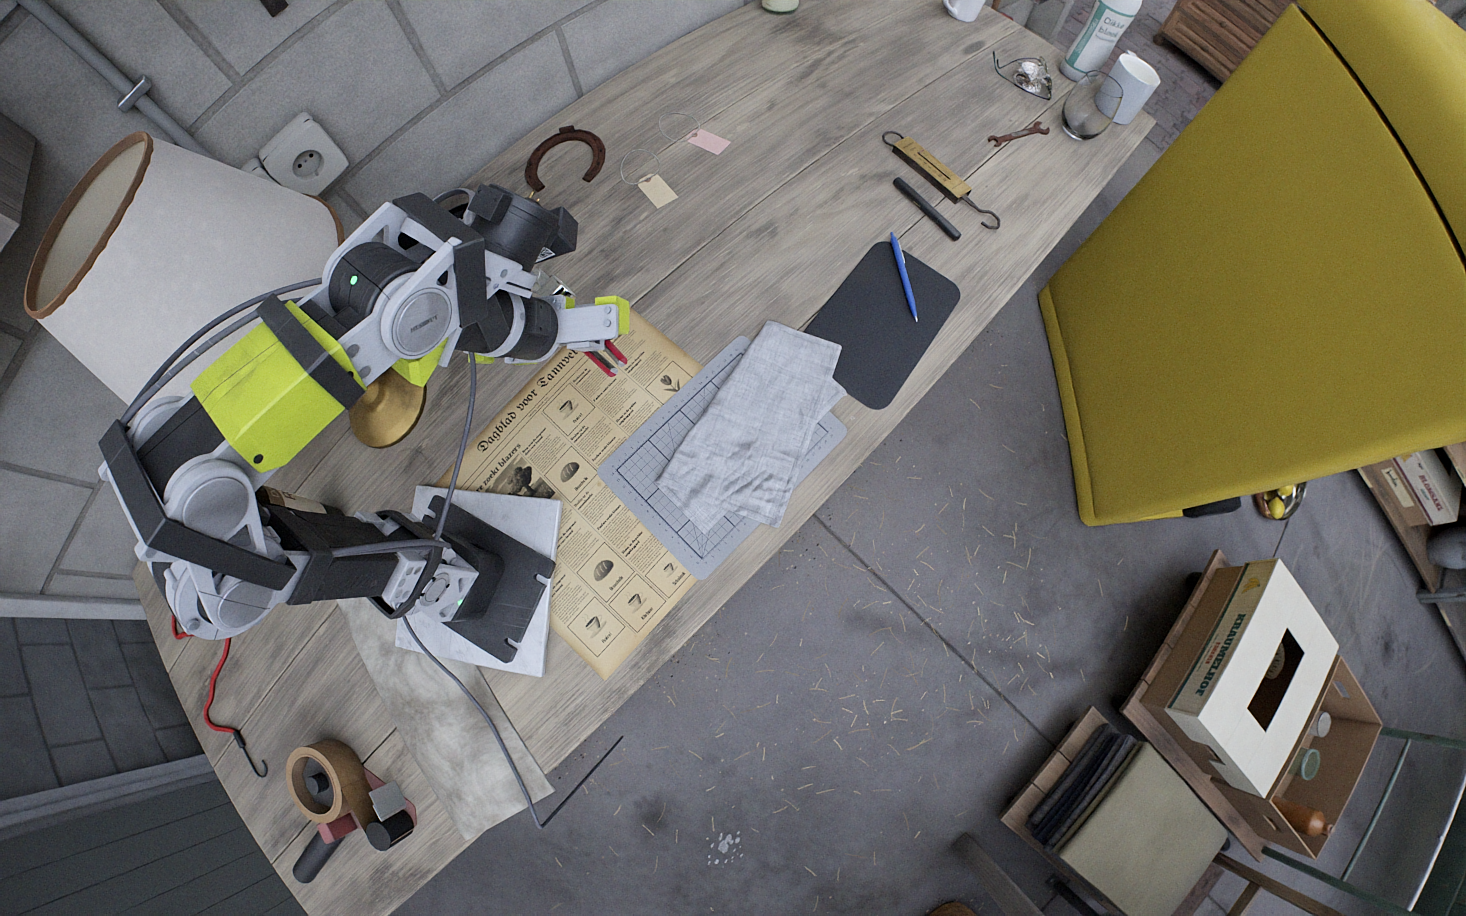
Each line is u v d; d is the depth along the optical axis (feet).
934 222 2.161
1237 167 2.313
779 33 2.513
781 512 1.853
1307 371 2.062
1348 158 1.516
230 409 0.614
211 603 0.628
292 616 1.766
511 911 3.773
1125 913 2.732
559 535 1.851
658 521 1.851
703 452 1.882
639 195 2.208
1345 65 1.367
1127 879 2.808
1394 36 1.035
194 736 3.928
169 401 0.591
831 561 4.588
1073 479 4.731
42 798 1.762
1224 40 5.580
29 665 2.400
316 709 1.674
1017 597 4.476
